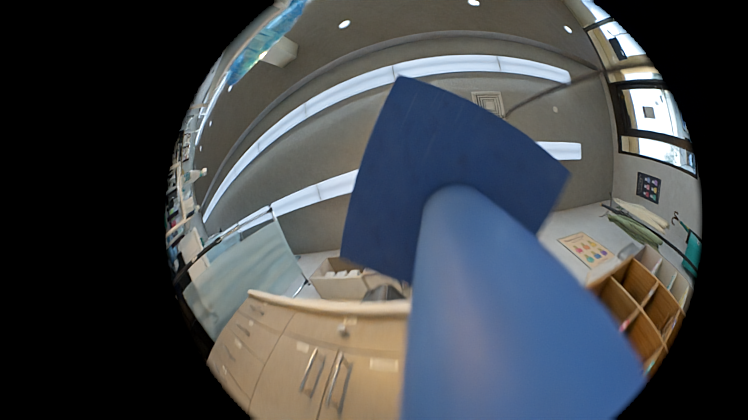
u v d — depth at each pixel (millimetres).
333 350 311
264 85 940
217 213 1807
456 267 86
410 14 844
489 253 84
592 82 1119
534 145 270
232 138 1132
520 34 913
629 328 227
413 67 1266
